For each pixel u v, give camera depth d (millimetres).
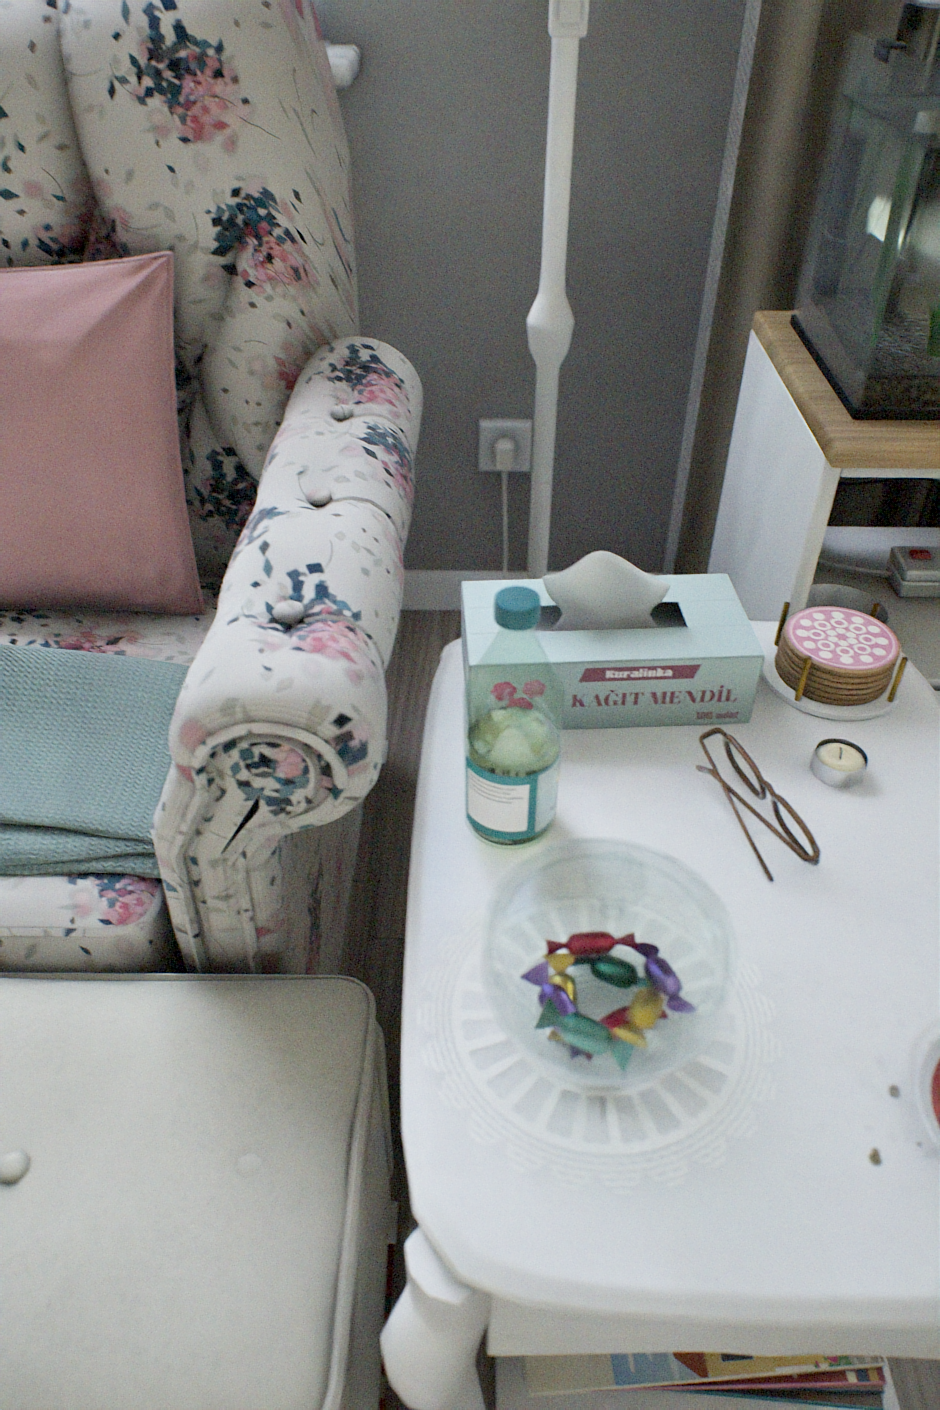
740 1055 584
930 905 671
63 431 974
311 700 631
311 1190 647
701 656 766
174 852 701
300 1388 566
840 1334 566
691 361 1565
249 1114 689
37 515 997
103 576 1028
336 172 1053
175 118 942
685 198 1417
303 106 972
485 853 705
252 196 982
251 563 759
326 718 633
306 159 993
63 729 898
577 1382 760
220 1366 568
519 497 1719
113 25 912
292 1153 667
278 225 1005
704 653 769
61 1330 577
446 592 1827
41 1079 700
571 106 956
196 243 1005
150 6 907
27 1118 687
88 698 909
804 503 962
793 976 628
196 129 946
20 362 956
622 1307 488
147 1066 705
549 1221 514
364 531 798
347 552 766
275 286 1033
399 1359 553
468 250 1465
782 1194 525
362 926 1300
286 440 918
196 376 1124
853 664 802
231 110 939
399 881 1357
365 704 662
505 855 703
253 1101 694
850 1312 486
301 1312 592
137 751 879
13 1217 635
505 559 1767
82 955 778
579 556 1792
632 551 1784
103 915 775
